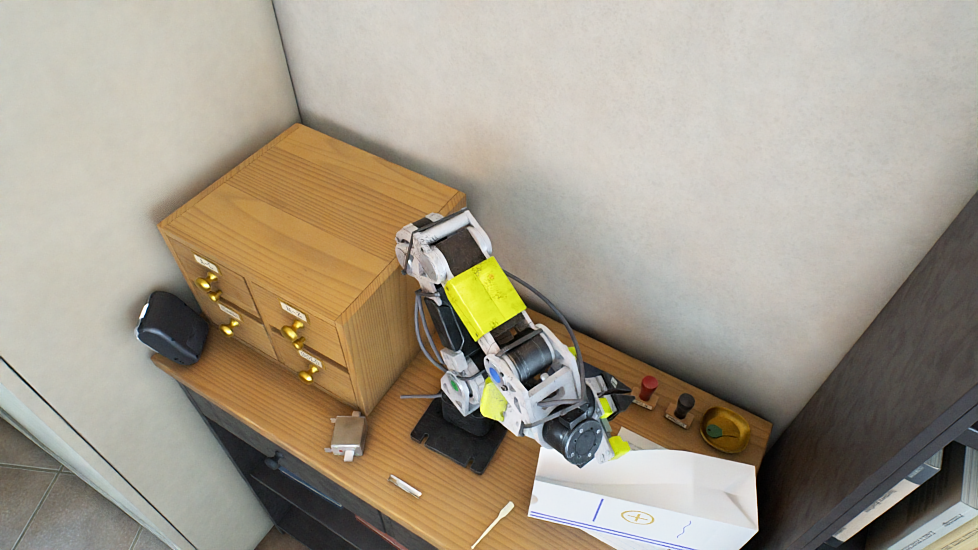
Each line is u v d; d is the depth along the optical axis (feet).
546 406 2.340
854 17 1.958
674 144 2.591
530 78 2.749
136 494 3.895
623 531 2.832
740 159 2.480
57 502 5.732
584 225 3.169
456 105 3.086
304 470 3.481
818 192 2.400
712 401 3.379
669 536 2.761
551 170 3.041
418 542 3.206
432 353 3.536
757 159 2.442
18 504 5.711
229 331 3.298
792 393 3.184
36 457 6.006
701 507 2.580
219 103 3.237
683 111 2.472
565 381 2.421
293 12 3.254
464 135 3.193
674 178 2.701
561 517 2.865
